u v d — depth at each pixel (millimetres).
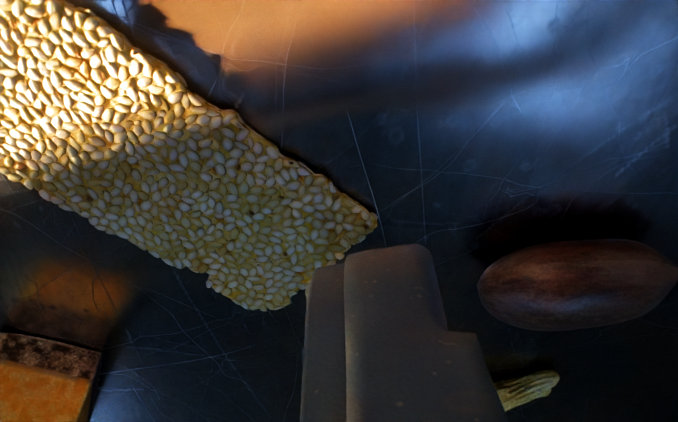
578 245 131
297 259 145
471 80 114
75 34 110
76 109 121
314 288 50
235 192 132
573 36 108
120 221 140
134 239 144
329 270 54
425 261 50
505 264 134
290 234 140
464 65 112
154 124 122
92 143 126
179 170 129
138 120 122
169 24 110
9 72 116
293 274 148
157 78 115
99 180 132
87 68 114
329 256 143
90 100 119
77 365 171
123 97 118
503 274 133
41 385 164
